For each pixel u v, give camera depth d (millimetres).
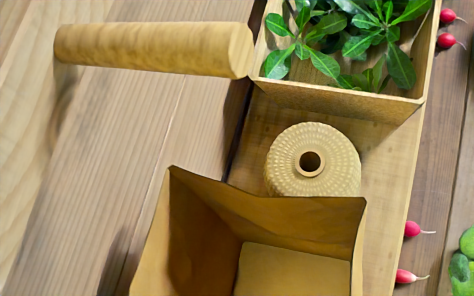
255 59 459
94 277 305
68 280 278
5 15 185
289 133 441
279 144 439
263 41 471
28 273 243
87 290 299
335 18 489
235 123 523
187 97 393
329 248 431
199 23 175
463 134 930
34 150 199
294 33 543
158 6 320
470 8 1013
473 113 939
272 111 532
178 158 398
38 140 201
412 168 485
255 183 509
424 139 940
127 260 345
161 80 344
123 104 302
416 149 491
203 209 363
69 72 212
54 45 198
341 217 315
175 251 331
